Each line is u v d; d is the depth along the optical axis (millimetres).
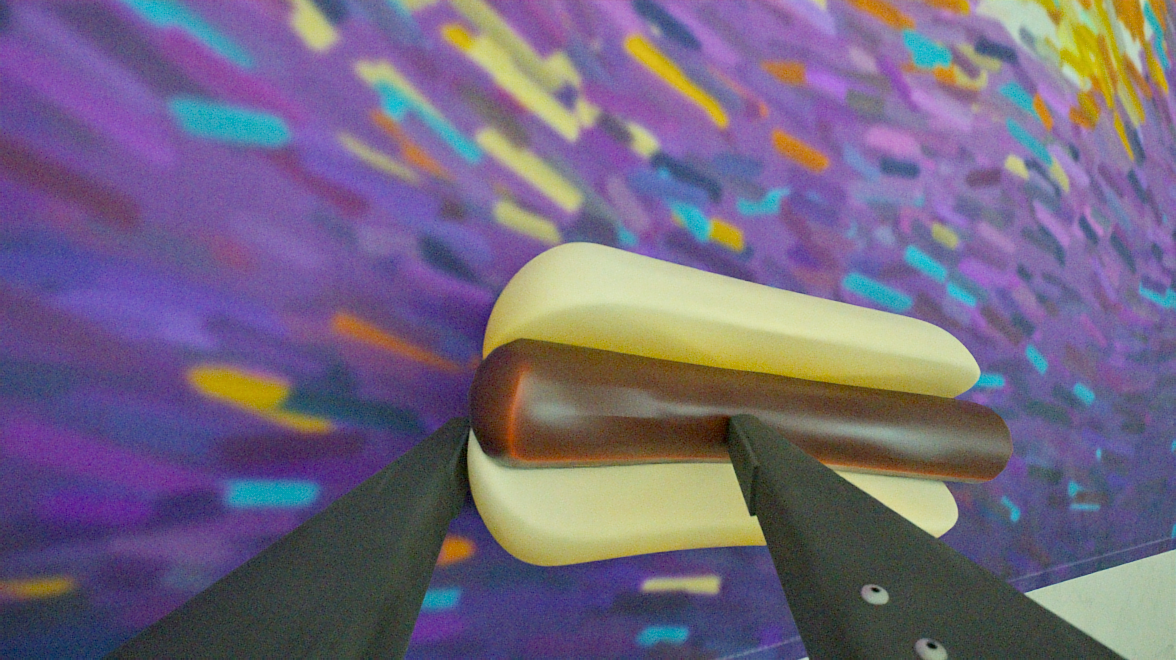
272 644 72
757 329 131
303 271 127
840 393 151
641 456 120
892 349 149
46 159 108
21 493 109
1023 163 244
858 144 200
